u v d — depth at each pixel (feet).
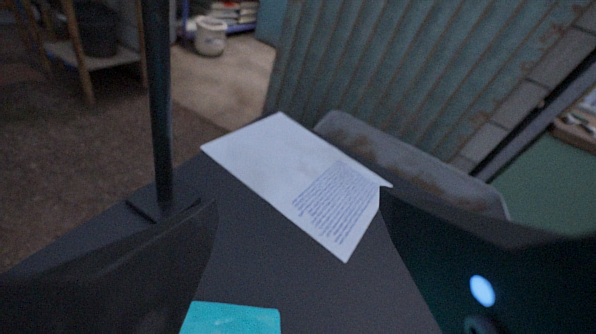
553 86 3.319
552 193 3.872
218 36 8.616
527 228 0.179
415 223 0.250
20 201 3.593
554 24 2.930
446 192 3.983
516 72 3.278
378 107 4.251
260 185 1.271
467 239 0.185
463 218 0.206
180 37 9.474
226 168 1.289
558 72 3.233
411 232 0.260
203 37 8.427
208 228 0.310
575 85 3.192
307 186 1.366
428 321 1.001
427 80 3.738
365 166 1.672
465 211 0.221
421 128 4.106
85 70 4.975
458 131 3.902
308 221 1.192
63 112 5.053
